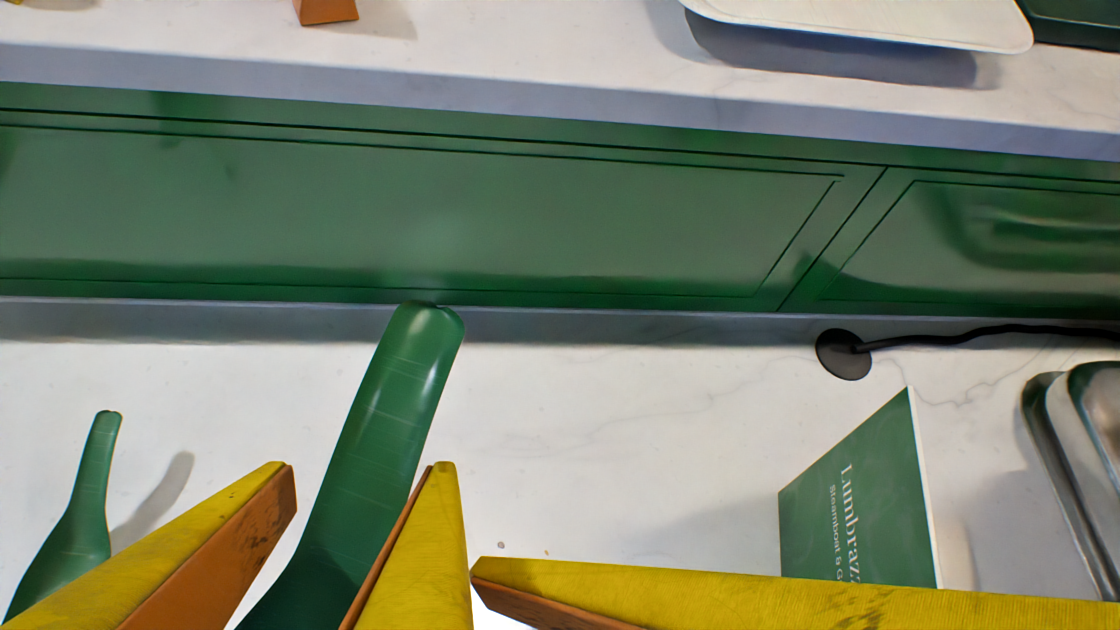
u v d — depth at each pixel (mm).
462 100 346
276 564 405
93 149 362
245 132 363
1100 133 404
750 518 468
